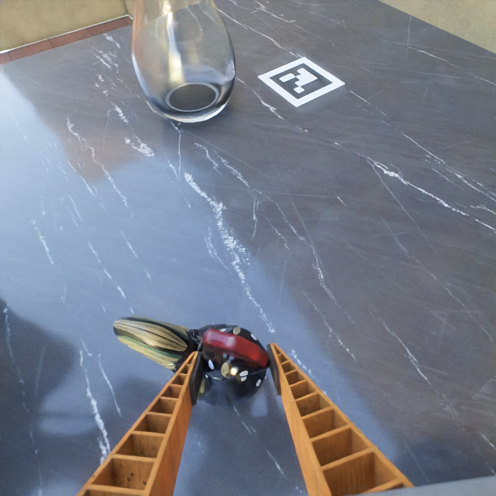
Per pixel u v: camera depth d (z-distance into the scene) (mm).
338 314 252
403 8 617
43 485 197
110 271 278
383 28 505
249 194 322
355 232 294
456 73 431
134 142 370
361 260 278
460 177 328
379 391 221
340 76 434
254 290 265
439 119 379
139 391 225
